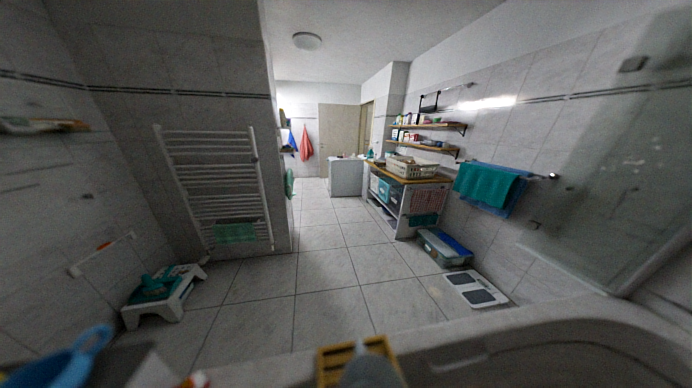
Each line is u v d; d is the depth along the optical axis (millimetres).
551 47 967
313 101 3509
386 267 1510
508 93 1183
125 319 978
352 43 1801
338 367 537
